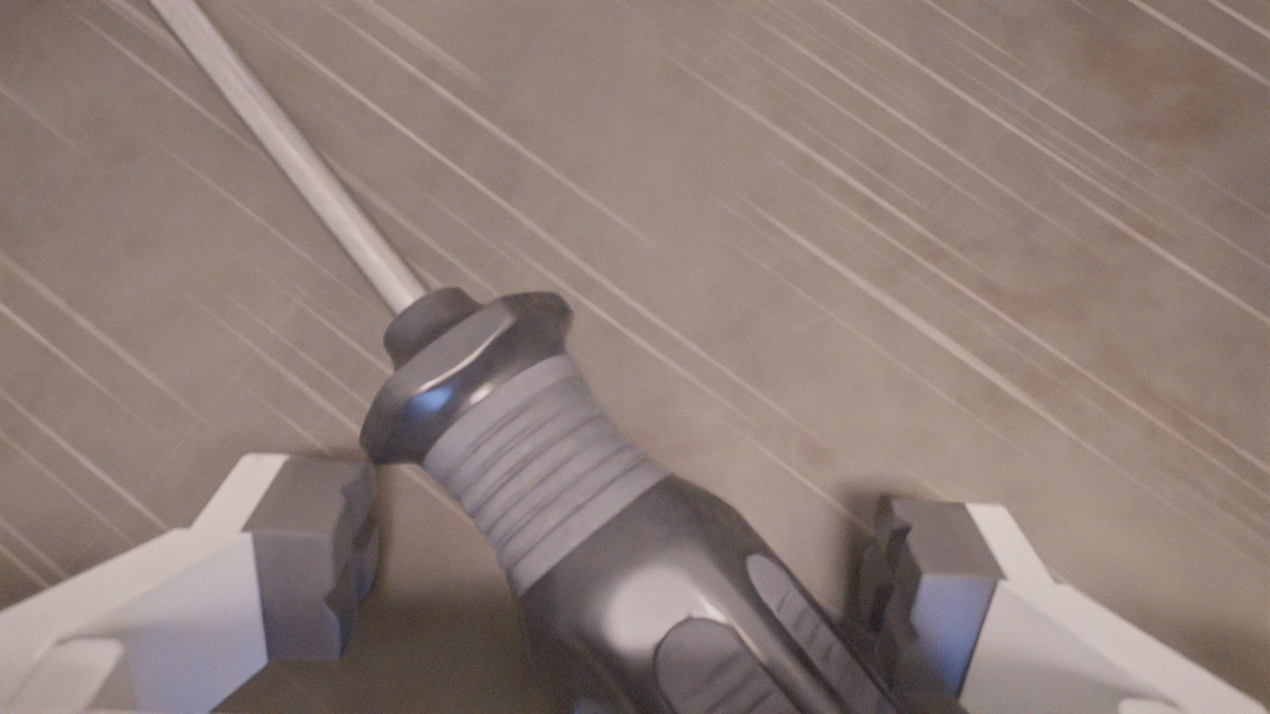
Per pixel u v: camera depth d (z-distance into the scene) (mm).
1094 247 139
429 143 139
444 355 102
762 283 136
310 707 120
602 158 140
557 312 112
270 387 130
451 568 125
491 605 124
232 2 144
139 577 85
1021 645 96
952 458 131
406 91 141
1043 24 148
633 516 100
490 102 141
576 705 102
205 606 91
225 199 136
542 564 101
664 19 146
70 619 79
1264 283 138
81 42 141
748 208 139
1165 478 131
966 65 146
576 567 99
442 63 143
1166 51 147
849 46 146
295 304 133
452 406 103
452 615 123
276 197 137
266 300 133
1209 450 132
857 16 147
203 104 140
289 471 104
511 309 104
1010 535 104
